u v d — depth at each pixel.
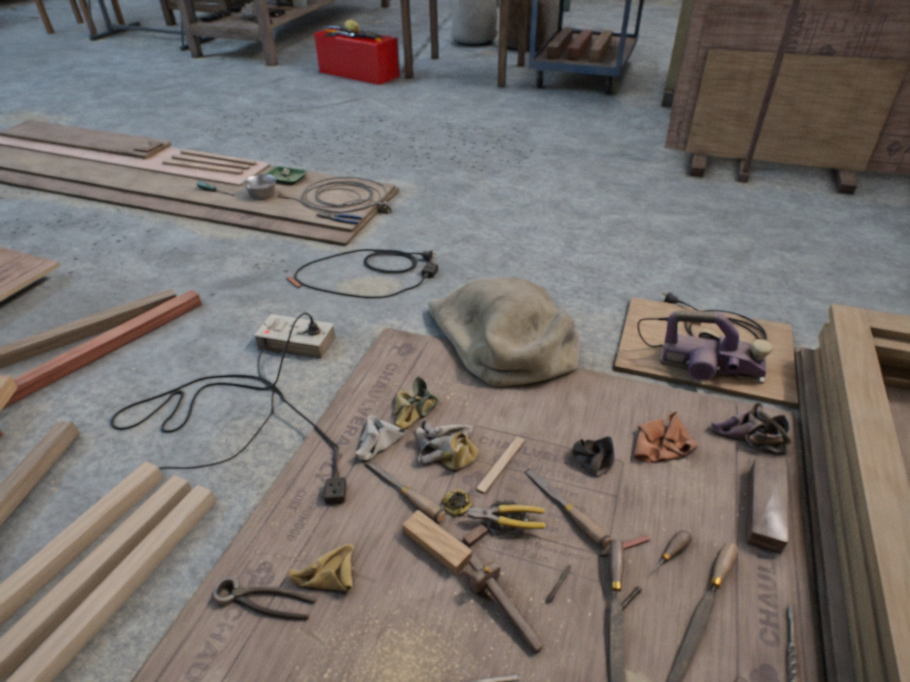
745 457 1.596
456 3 4.601
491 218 2.669
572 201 2.780
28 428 1.756
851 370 1.602
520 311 1.829
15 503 1.525
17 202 2.824
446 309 2.030
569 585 1.332
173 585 1.384
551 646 1.234
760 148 2.943
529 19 4.474
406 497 1.512
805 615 1.279
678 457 1.590
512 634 1.253
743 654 1.220
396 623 1.273
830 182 2.884
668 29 5.058
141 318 2.069
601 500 1.498
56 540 1.425
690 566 1.364
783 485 1.471
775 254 2.413
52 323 2.129
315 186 2.837
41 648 1.240
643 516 1.463
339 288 2.273
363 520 1.463
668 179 2.938
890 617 1.108
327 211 2.658
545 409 1.735
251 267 2.389
